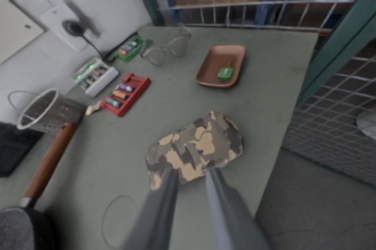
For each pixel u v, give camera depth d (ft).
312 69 1.008
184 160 0.416
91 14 1.043
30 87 0.915
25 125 0.700
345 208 2.219
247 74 0.659
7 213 0.514
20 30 0.754
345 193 2.319
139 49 1.097
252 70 0.663
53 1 0.839
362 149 2.569
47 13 0.785
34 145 0.858
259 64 0.671
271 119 0.509
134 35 1.346
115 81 0.975
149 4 1.306
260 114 0.532
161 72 0.869
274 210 2.490
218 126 0.443
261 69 0.651
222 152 0.396
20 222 0.537
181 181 0.384
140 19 1.408
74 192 0.582
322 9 4.343
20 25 0.746
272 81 0.597
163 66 0.899
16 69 0.823
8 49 0.743
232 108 0.582
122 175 0.561
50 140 0.833
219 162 0.383
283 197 2.553
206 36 0.947
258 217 2.503
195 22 2.213
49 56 0.937
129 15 1.296
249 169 0.443
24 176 0.730
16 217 0.533
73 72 1.104
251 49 0.746
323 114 3.126
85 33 0.994
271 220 2.427
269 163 0.436
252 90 0.602
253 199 0.398
